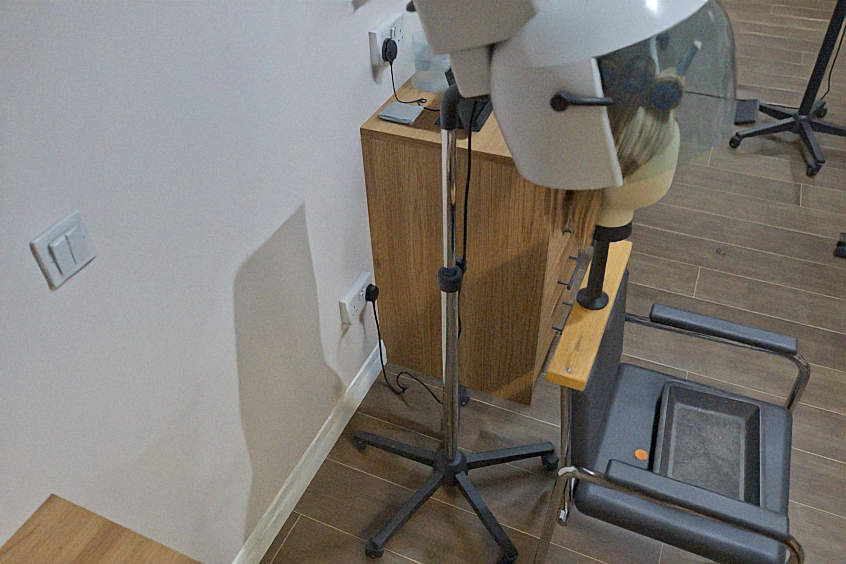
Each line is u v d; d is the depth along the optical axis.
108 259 1.123
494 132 1.781
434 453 1.984
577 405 1.305
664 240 2.866
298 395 1.876
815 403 2.214
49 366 1.065
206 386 1.466
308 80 1.540
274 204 1.536
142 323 1.235
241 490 1.715
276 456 1.845
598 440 1.559
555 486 1.408
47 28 0.923
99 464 1.222
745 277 2.678
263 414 1.723
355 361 2.187
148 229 1.191
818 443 2.101
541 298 1.931
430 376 2.348
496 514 1.955
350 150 1.806
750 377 2.303
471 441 2.144
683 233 2.897
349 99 1.734
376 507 1.983
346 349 2.099
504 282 1.951
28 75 0.914
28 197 0.959
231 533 1.722
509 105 1.030
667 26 0.911
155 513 1.410
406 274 2.094
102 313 1.140
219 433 1.558
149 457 1.347
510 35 1.007
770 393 2.250
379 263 2.113
